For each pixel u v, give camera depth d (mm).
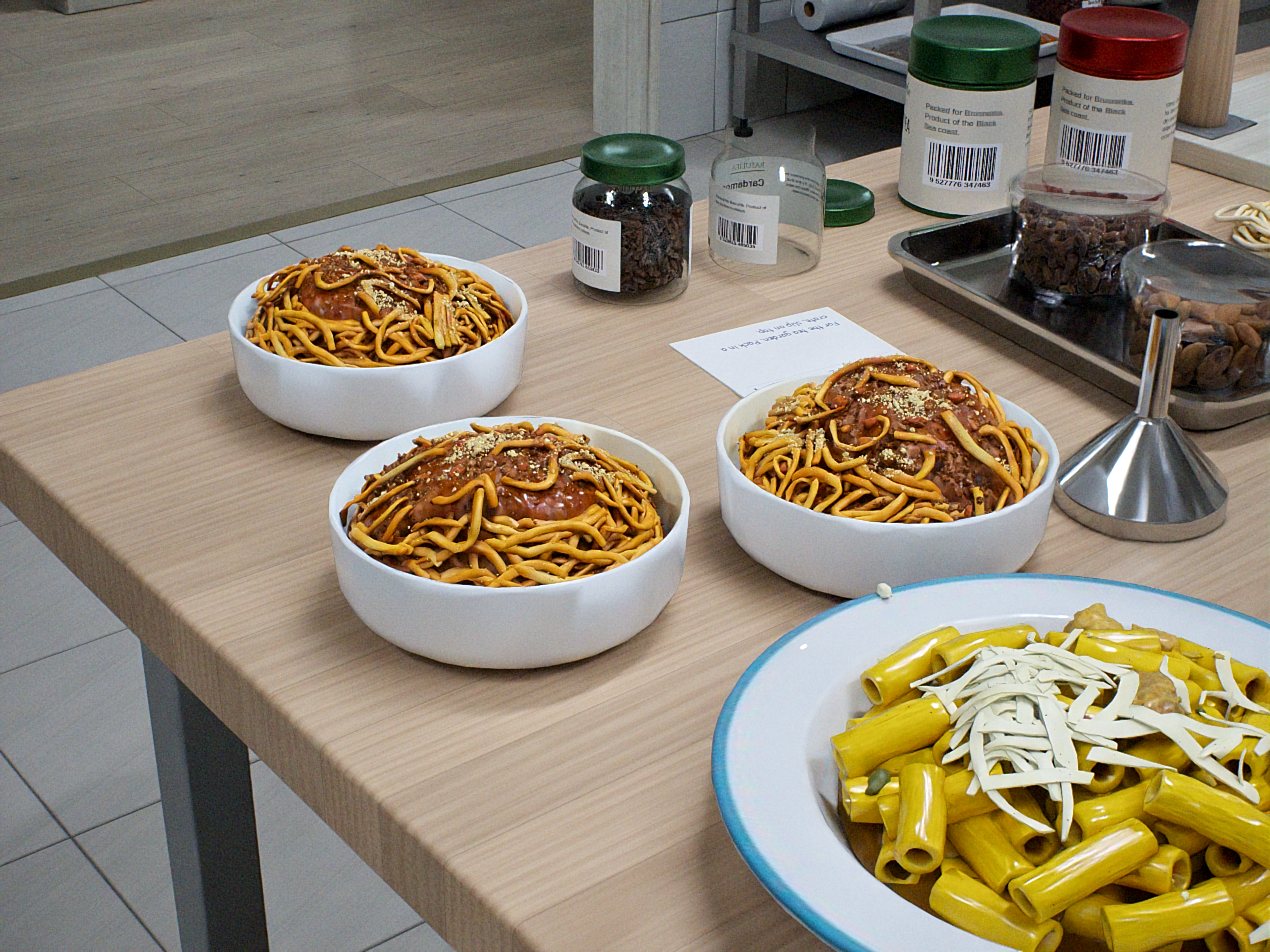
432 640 757
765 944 638
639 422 970
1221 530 882
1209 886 595
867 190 1236
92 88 4270
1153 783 618
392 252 987
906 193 1240
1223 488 888
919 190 1228
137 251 3430
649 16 3816
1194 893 592
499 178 3788
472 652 755
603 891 660
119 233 3510
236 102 4192
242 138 3982
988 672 666
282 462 928
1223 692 681
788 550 812
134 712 2212
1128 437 880
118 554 853
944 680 702
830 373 912
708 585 835
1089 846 604
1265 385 959
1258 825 600
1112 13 1251
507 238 3512
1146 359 869
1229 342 985
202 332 3134
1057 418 980
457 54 4528
